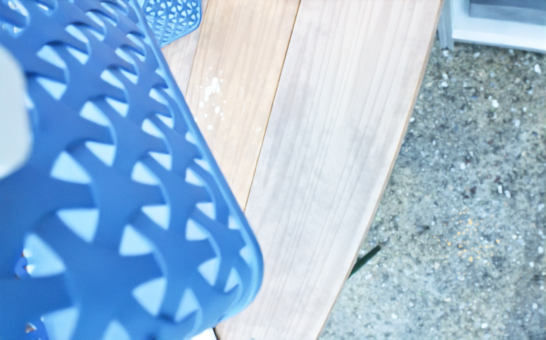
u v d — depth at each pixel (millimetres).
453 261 901
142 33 128
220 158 448
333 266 353
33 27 65
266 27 383
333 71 335
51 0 80
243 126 418
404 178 989
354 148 328
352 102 325
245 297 91
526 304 755
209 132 458
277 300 406
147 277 54
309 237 370
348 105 328
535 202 742
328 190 350
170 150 90
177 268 62
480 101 823
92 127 66
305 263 375
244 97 413
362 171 324
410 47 282
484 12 638
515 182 777
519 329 765
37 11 69
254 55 398
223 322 477
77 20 85
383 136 308
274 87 383
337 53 330
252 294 91
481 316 843
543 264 727
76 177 148
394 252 1023
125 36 109
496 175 811
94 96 73
